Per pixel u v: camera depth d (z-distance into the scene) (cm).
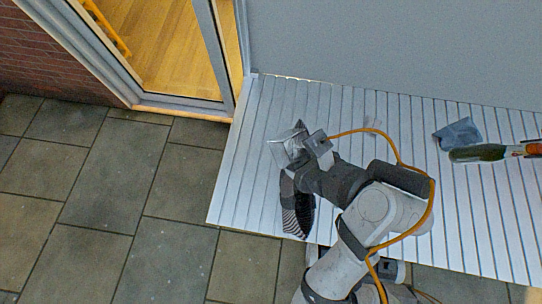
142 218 173.1
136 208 175.8
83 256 164.2
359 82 121.0
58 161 189.7
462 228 98.9
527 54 90.0
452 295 154.0
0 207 177.0
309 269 43.7
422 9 80.8
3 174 186.2
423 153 111.1
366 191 35.2
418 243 96.9
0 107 208.2
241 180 107.8
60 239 168.4
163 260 162.8
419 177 33.8
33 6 119.7
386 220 31.7
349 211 36.6
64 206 176.7
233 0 86.1
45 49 143.7
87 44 147.9
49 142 195.8
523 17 77.9
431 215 36.7
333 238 97.9
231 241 166.9
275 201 103.6
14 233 170.3
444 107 120.0
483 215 100.7
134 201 177.6
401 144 112.9
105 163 188.8
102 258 163.6
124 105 200.7
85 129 199.9
